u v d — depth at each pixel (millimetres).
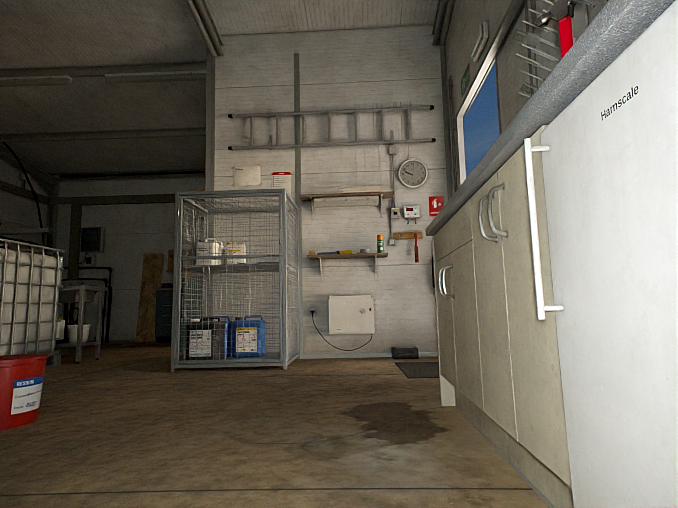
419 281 4590
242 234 4744
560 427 893
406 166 4725
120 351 6066
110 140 7205
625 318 629
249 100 4933
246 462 1496
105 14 4768
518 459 1344
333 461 1482
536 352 1000
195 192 3994
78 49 5257
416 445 1631
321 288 4629
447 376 2084
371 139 4810
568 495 1021
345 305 4501
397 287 4593
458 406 2180
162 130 6895
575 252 766
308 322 4591
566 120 786
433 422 1946
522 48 2824
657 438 573
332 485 1284
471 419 1921
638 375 605
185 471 1431
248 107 4924
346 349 4538
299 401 2449
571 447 809
